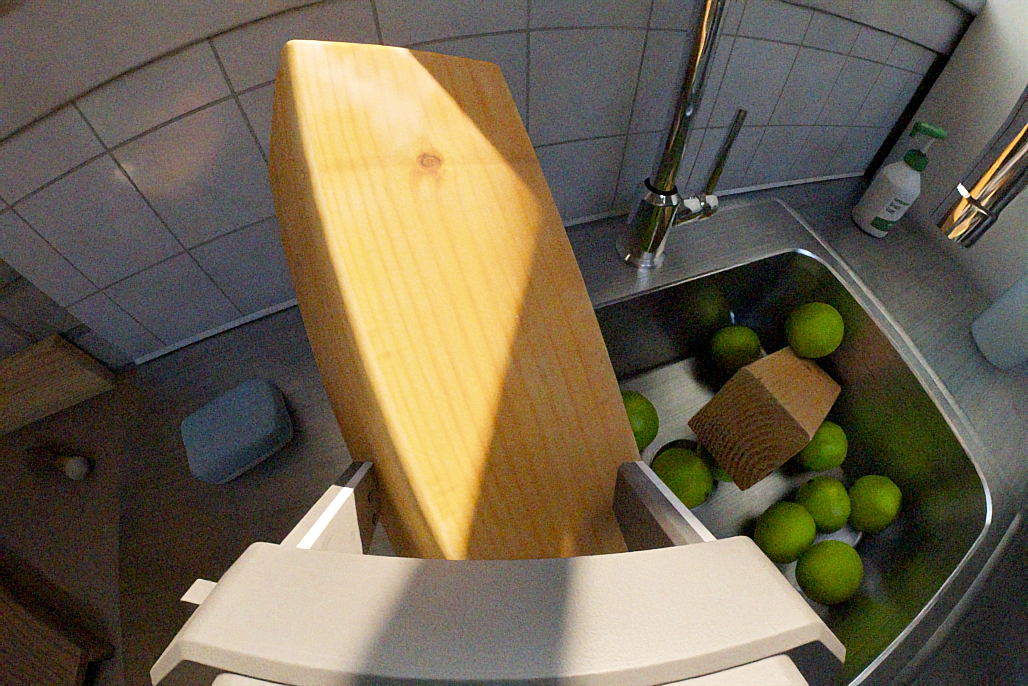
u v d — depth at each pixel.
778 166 0.431
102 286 0.220
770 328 0.491
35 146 0.125
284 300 0.330
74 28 0.097
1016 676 0.138
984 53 0.261
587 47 0.239
